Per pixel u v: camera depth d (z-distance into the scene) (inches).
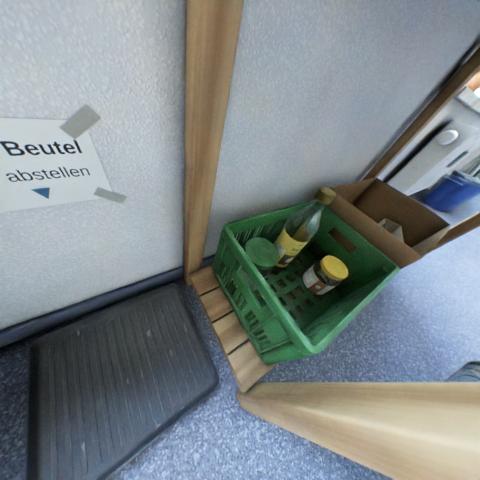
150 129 9.07
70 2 5.45
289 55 9.88
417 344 24.31
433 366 22.74
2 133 6.65
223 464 13.52
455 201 56.66
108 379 14.98
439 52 16.52
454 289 34.13
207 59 6.68
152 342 17.38
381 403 4.87
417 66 16.38
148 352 16.73
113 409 13.95
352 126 18.13
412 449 3.78
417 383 4.72
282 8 8.20
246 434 14.86
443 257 40.95
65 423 12.91
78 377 14.59
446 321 28.29
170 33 6.98
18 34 5.40
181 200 13.66
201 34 6.10
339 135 18.12
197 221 13.56
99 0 5.68
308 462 14.63
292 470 14.14
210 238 20.04
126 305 18.70
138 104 8.09
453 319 28.93
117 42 6.48
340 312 13.88
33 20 5.36
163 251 17.30
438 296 31.75
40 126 7.01
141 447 12.58
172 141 10.06
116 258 14.68
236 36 6.62
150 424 13.89
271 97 11.19
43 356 14.97
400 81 16.73
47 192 8.76
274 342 12.95
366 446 4.83
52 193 8.90
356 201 31.07
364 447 4.90
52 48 5.88
